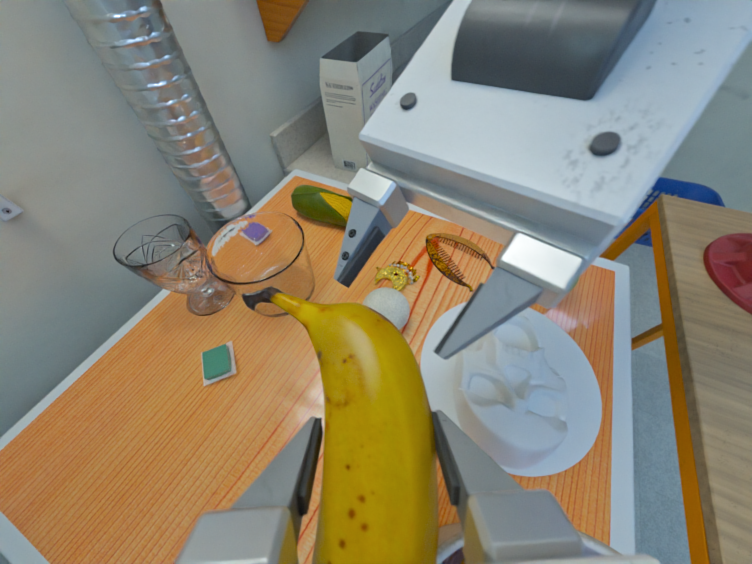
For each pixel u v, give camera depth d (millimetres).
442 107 88
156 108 379
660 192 1740
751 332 392
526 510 56
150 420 342
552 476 300
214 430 334
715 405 340
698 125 1554
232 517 57
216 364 362
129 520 288
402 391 82
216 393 358
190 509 292
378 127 96
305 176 619
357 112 590
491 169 75
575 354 373
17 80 322
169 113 388
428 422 85
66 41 344
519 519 55
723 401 343
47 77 341
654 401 1234
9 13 303
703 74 62
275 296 107
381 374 82
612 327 396
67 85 358
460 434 81
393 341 91
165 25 346
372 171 105
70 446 328
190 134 417
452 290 438
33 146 350
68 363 468
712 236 495
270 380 365
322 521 73
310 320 99
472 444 77
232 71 541
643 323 1446
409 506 70
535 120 74
